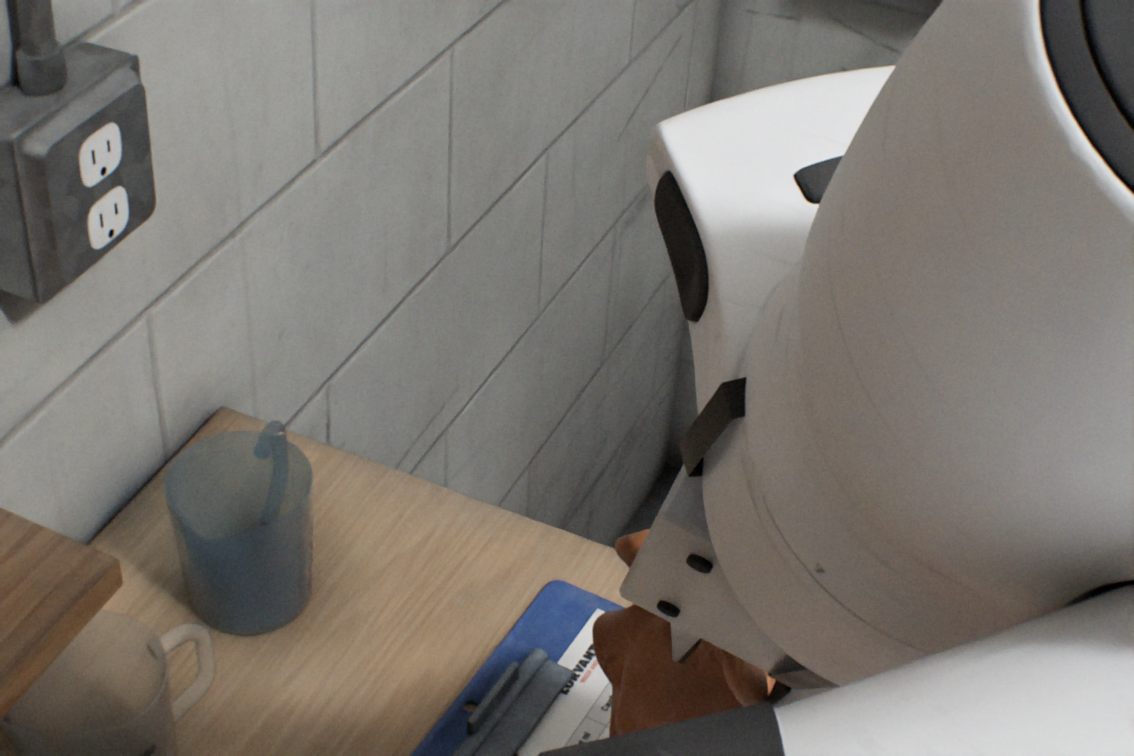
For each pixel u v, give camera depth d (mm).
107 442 996
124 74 822
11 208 787
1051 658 191
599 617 588
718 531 311
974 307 183
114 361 975
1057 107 162
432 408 1493
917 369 200
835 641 288
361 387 1332
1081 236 162
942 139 183
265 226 1099
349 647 946
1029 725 180
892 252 198
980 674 192
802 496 263
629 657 567
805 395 252
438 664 941
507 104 1429
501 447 1710
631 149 1802
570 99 1572
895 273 198
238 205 1056
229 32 977
